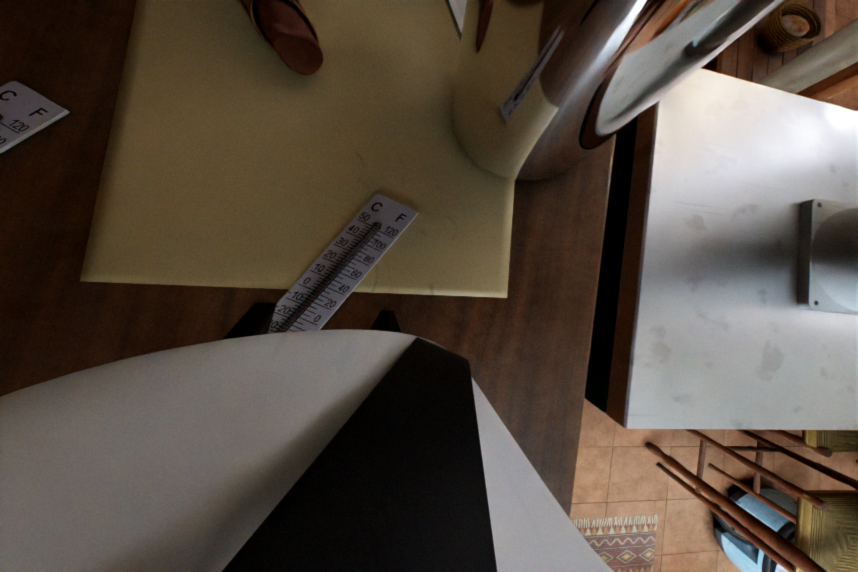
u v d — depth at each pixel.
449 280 0.104
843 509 0.672
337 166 0.100
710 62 1.282
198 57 0.095
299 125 0.099
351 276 0.097
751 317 0.148
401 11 0.109
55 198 0.085
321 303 0.094
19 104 0.084
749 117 0.159
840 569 0.661
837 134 0.170
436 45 0.110
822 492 0.697
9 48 0.085
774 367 0.149
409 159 0.105
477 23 0.058
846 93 1.433
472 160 0.110
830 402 0.154
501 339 0.107
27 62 0.086
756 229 0.153
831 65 0.808
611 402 0.142
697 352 0.141
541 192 0.114
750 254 0.151
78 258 0.085
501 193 0.111
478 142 0.092
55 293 0.083
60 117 0.086
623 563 1.023
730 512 0.767
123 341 0.085
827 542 0.658
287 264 0.095
